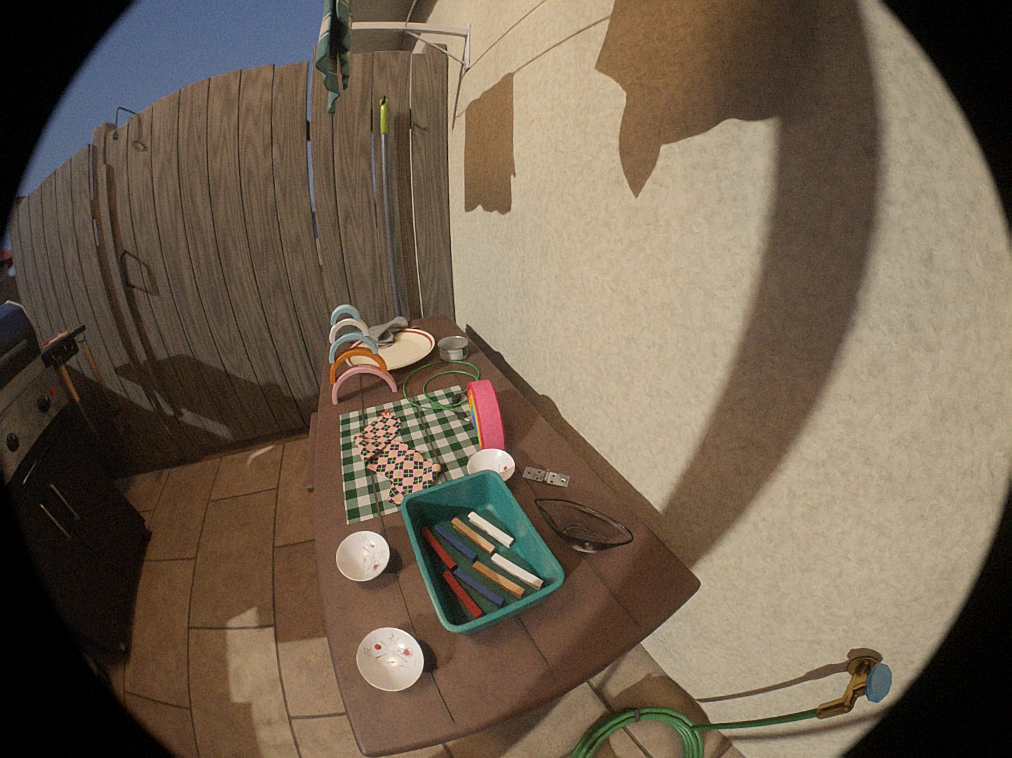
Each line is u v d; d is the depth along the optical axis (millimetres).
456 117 870
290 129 708
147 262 585
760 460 280
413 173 998
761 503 277
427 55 763
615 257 449
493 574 307
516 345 856
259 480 972
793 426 237
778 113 157
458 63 744
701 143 255
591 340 555
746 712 194
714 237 289
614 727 303
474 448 526
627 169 370
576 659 219
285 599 579
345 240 998
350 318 569
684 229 323
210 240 728
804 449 224
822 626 147
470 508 405
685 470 399
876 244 120
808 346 212
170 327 741
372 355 615
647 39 235
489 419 493
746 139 204
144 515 592
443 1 697
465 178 920
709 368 339
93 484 305
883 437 134
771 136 177
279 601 566
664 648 451
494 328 976
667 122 282
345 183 898
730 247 273
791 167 174
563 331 632
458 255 1152
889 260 111
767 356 261
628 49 268
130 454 711
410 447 520
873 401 146
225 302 856
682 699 354
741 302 279
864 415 156
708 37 168
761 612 249
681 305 360
